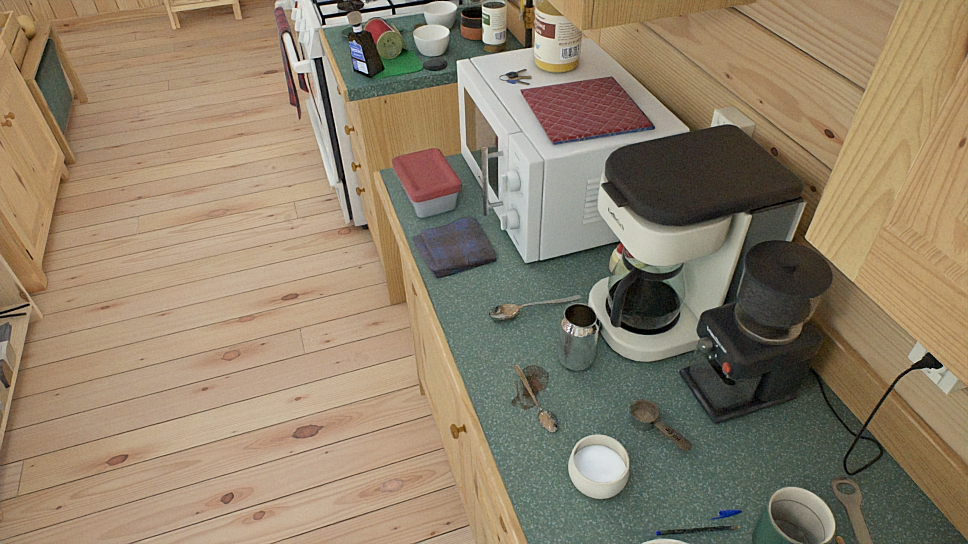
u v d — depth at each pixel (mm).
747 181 1000
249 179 3203
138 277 2711
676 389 1138
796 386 1078
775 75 1108
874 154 564
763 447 1053
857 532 947
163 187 3168
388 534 1902
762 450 1049
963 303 517
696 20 1276
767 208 994
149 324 2519
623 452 988
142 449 2121
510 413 1108
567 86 1365
